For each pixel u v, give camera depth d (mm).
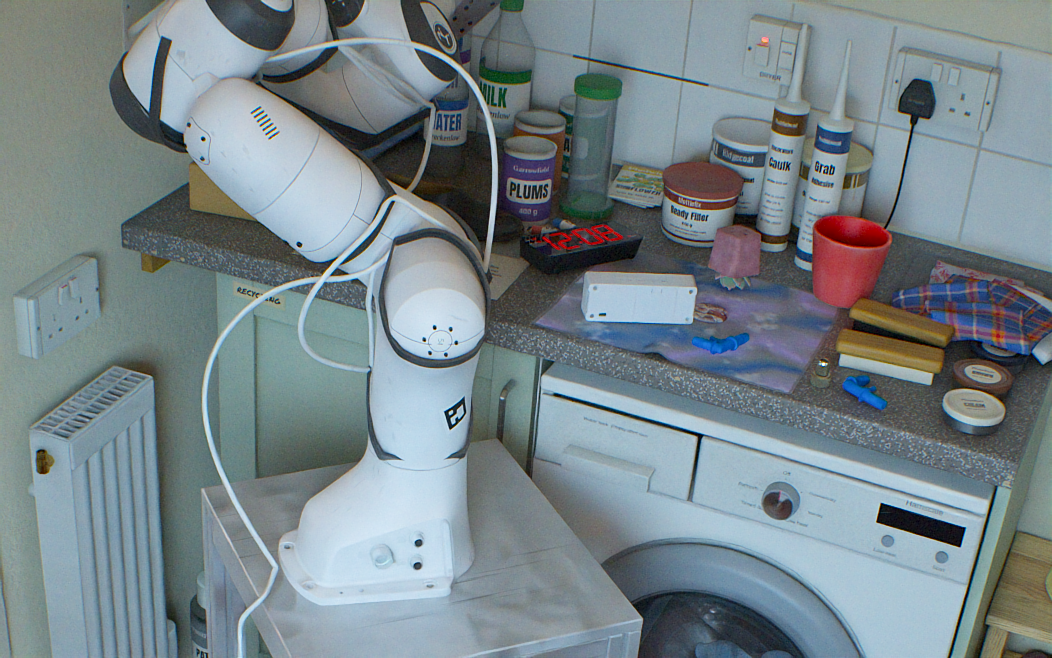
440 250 1715
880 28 2372
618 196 2523
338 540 1872
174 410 2675
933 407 2099
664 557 2266
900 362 2133
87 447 2289
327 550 1877
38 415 2332
